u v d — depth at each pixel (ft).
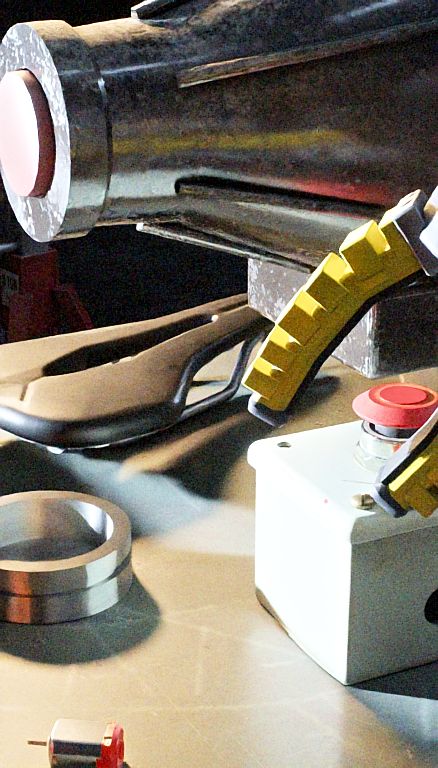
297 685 1.963
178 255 9.686
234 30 2.019
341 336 1.527
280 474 2.007
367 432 1.992
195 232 2.207
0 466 2.604
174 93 1.984
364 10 2.023
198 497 2.493
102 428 2.439
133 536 2.361
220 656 2.031
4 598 2.097
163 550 2.318
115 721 1.883
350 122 2.021
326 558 1.942
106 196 1.995
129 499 2.485
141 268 9.423
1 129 2.090
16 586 2.084
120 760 1.782
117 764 1.763
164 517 2.423
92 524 2.277
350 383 2.972
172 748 1.829
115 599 2.159
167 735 1.855
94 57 1.964
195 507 2.458
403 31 1.998
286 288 2.402
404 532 1.890
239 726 1.874
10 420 2.448
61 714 1.896
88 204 1.981
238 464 2.615
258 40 2.012
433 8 2.014
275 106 2.006
